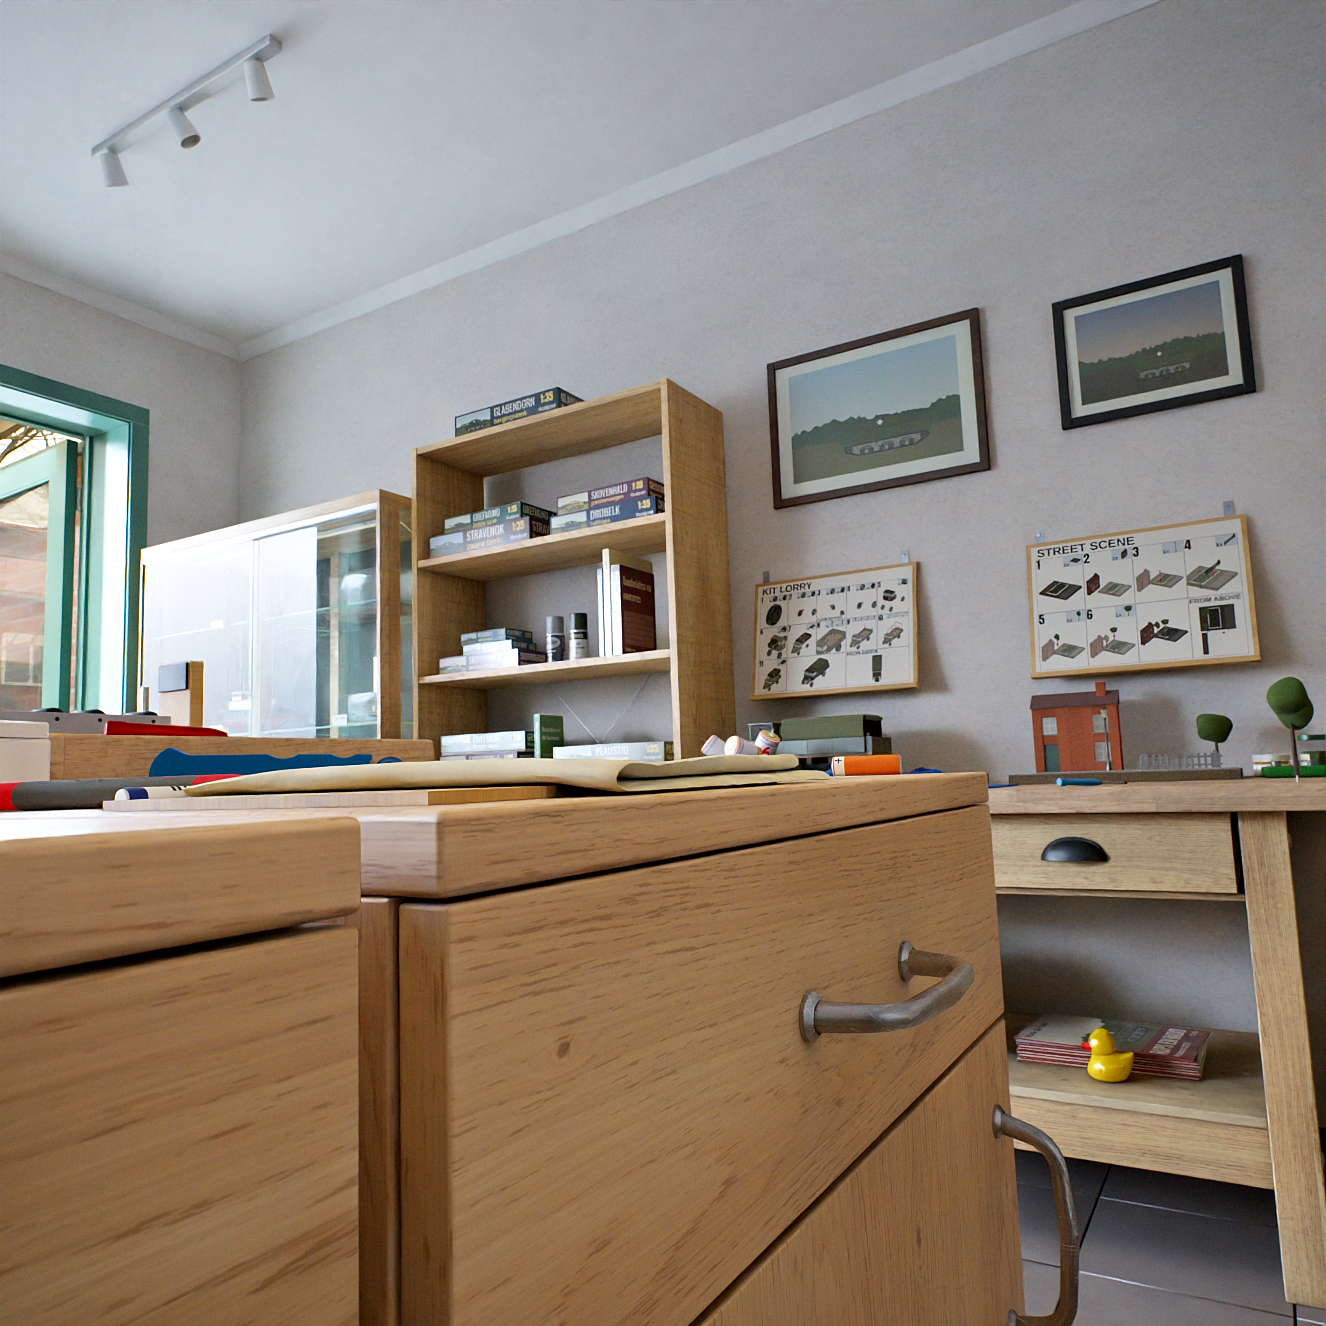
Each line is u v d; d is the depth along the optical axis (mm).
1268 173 2087
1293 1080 1460
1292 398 2034
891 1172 477
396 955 248
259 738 830
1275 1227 1675
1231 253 2113
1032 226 2337
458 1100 236
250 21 2242
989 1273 604
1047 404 2289
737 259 2758
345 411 3578
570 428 2754
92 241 3111
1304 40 2071
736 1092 353
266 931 211
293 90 2469
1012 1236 658
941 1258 530
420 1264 235
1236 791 1476
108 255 3195
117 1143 167
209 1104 182
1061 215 2304
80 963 167
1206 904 2046
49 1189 158
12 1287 152
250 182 2837
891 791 527
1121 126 2249
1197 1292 1481
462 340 3295
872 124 2573
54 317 3315
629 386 2920
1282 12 2096
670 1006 320
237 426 3888
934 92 2491
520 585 3082
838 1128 428
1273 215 2077
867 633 2433
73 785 462
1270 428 2050
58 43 2287
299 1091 199
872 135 2571
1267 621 2027
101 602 3508
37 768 556
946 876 600
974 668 2331
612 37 2330
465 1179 236
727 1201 341
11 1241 153
